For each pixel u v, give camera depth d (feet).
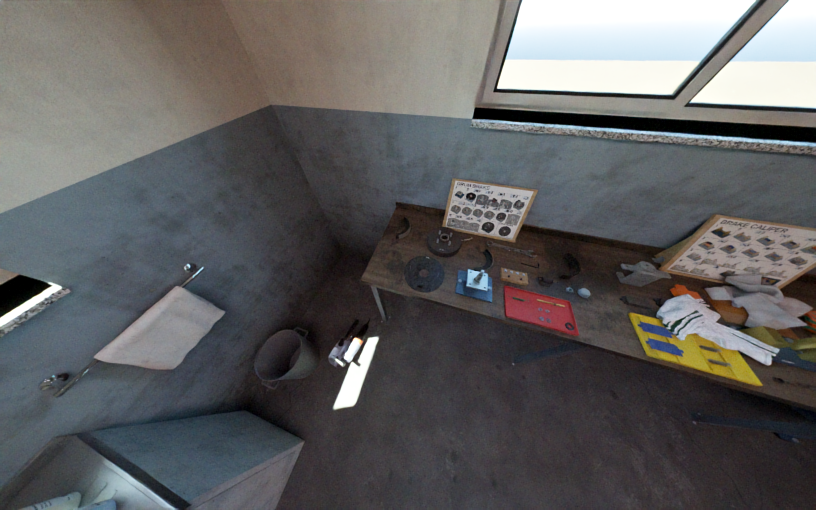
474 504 3.465
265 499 3.134
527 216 3.664
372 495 3.560
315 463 3.837
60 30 1.623
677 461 3.734
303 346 4.174
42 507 1.656
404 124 3.049
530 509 3.415
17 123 1.542
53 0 1.573
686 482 3.566
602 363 4.807
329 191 4.820
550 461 3.776
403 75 2.572
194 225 2.779
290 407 4.407
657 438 3.942
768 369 2.312
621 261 3.364
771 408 4.192
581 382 4.571
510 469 3.722
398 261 3.484
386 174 3.897
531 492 3.536
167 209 2.475
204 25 2.441
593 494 3.504
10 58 1.472
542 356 3.839
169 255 2.588
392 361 4.950
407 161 3.532
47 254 1.777
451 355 5.005
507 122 2.589
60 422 2.040
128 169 2.113
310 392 4.577
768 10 1.764
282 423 4.234
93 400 2.225
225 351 3.641
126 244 2.212
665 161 2.444
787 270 2.756
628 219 3.139
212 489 2.131
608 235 3.464
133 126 2.084
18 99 1.528
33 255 1.716
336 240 6.668
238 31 2.753
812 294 2.896
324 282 6.502
